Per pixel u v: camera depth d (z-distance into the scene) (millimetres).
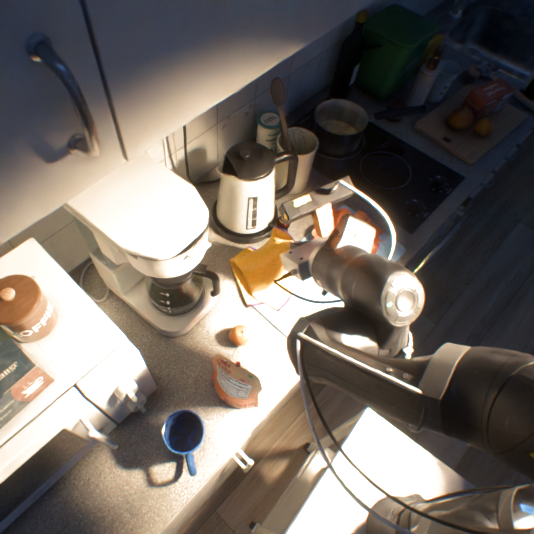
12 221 409
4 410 595
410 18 1259
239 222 1040
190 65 449
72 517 784
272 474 1636
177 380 915
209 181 1193
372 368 482
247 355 945
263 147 966
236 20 457
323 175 1218
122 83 400
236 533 1537
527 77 1444
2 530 755
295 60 1179
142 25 375
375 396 483
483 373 405
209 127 1085
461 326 1955
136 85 413
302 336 578
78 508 792
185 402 892
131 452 841
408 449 966
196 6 405
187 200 742
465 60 1498
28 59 321
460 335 1933
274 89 1027
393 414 464
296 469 1646
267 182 952
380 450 964
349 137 1191
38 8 303
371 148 1267
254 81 1100
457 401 412
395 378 454
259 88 1138
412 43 1196
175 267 727
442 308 2002
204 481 816
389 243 1095
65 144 397
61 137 388
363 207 1160
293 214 641
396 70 1273
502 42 1718
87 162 431
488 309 2000
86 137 358
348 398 1786
